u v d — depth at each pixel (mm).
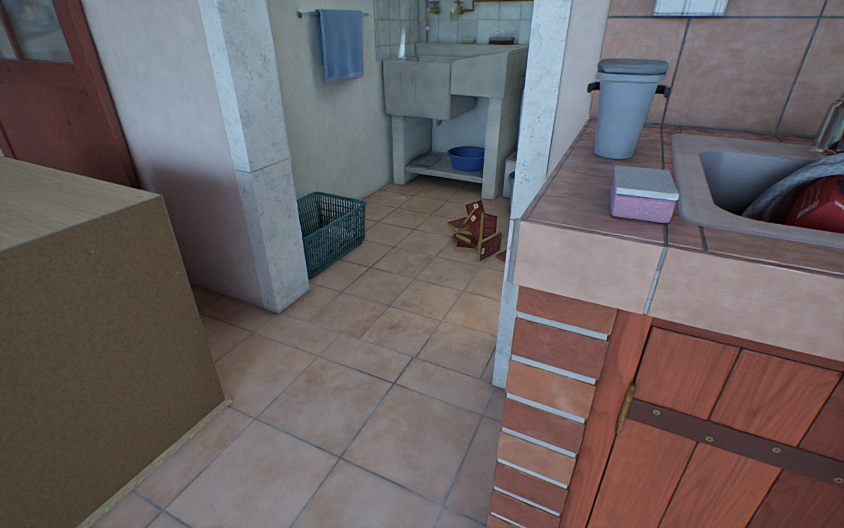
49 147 1979
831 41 760
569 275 488
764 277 403
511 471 715
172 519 1080
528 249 496
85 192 1069
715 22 816
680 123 910
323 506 1109
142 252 1044
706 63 848
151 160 1759
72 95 1731
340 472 1193
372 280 2070
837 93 786
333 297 1943
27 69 1765
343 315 1825
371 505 1112
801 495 531
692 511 615
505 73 2533
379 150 3078
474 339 1689
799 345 416
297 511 1098
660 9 801
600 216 494
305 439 1286
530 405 637
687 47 850
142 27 1461
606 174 628
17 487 912
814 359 457
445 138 3517
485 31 3029
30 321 867
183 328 1195
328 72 2280
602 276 471
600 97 673
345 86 2570
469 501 1121
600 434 625
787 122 834
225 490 1147
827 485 512
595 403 604
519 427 664
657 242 439
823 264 397
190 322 1212
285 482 1167
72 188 1094
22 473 915
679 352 519
